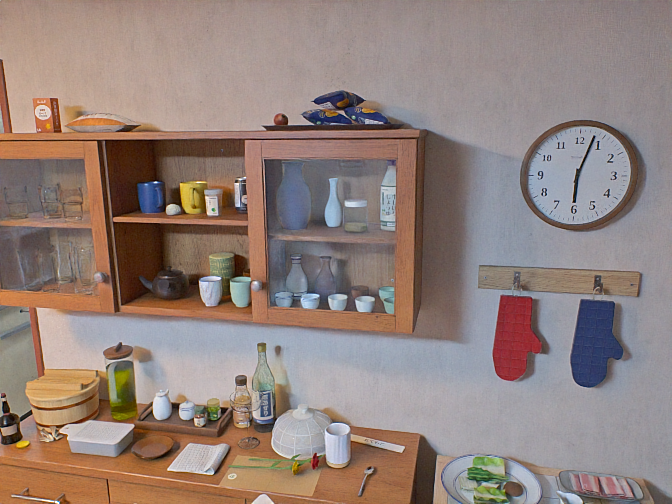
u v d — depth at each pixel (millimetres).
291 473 1610
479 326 1714
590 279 1592
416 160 1377
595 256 1595
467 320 1718
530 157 1530
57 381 1904
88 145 1555
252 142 1448
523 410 1742
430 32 1561
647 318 1600
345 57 1627
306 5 1619
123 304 1682
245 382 1838
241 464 1655
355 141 1389
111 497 1663
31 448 1751
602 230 1575
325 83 1656
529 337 1629
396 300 1456
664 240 1545
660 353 1613
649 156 1508
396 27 1578
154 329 1977
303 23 1632
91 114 1677
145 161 1768
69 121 1871
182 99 1766
